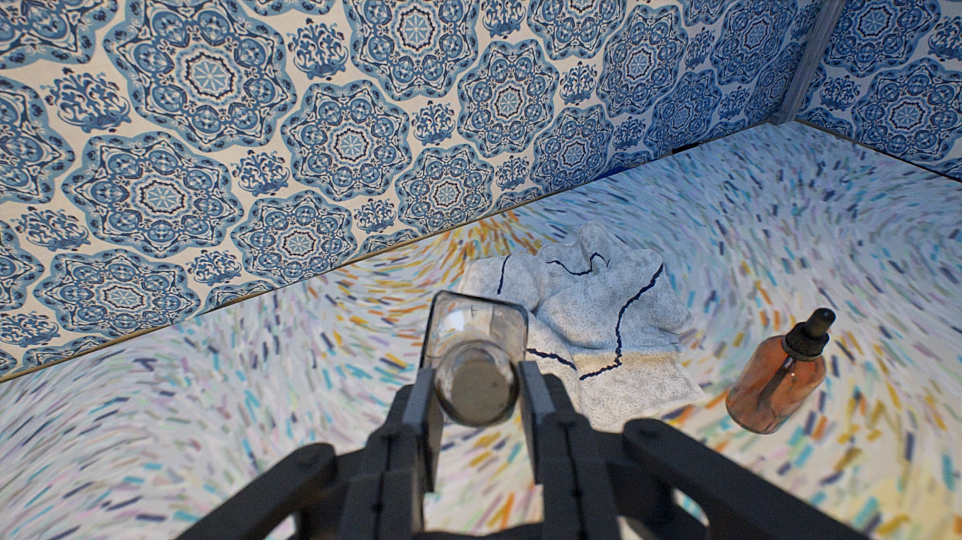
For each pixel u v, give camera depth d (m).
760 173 0.623
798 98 0.697
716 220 0.555
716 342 0.418
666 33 0.551
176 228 0.461
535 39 0.487
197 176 0.432
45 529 0.355
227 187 0.448
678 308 0.406
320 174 0.487
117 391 0.454
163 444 0.401
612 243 0.503
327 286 0.543
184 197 0.444
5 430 0.433
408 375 0.429
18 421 0.439
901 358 0.384
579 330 0.409
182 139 0.405
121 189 0.414
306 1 0.382
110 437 0.413
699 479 0.077
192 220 0.463
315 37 0.402
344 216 0.534
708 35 0.586
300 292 0.540
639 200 0.607
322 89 0.432
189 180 0.433
